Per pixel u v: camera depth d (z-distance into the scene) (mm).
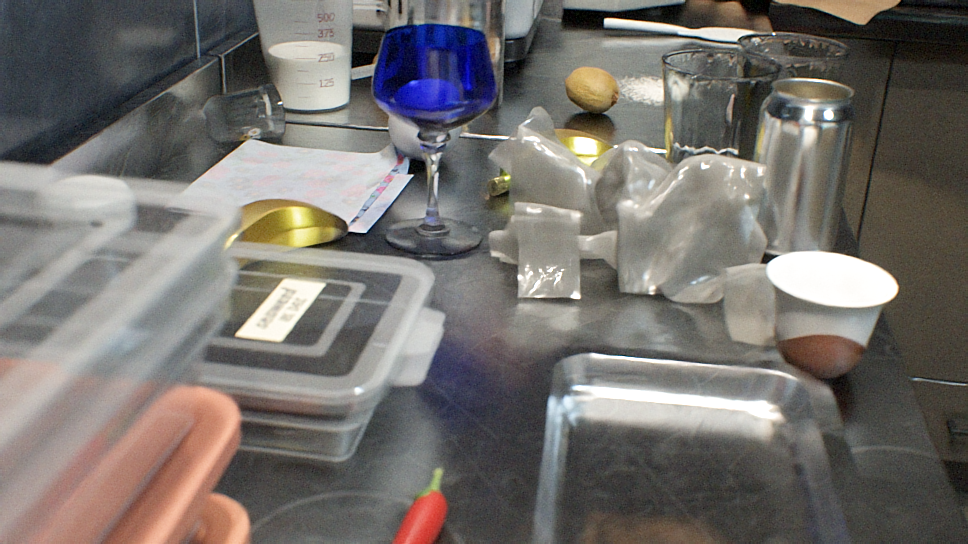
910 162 1740
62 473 424
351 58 1296
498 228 837
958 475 2025
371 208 860
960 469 2019
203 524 489
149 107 904
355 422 585
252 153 958
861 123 1727
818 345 620
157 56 956
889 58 1680
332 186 894
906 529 519
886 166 1748
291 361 613
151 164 918
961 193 1747
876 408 618
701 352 670
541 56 1339
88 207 694
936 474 561
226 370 603
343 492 529
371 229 827
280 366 608
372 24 1262
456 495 530
